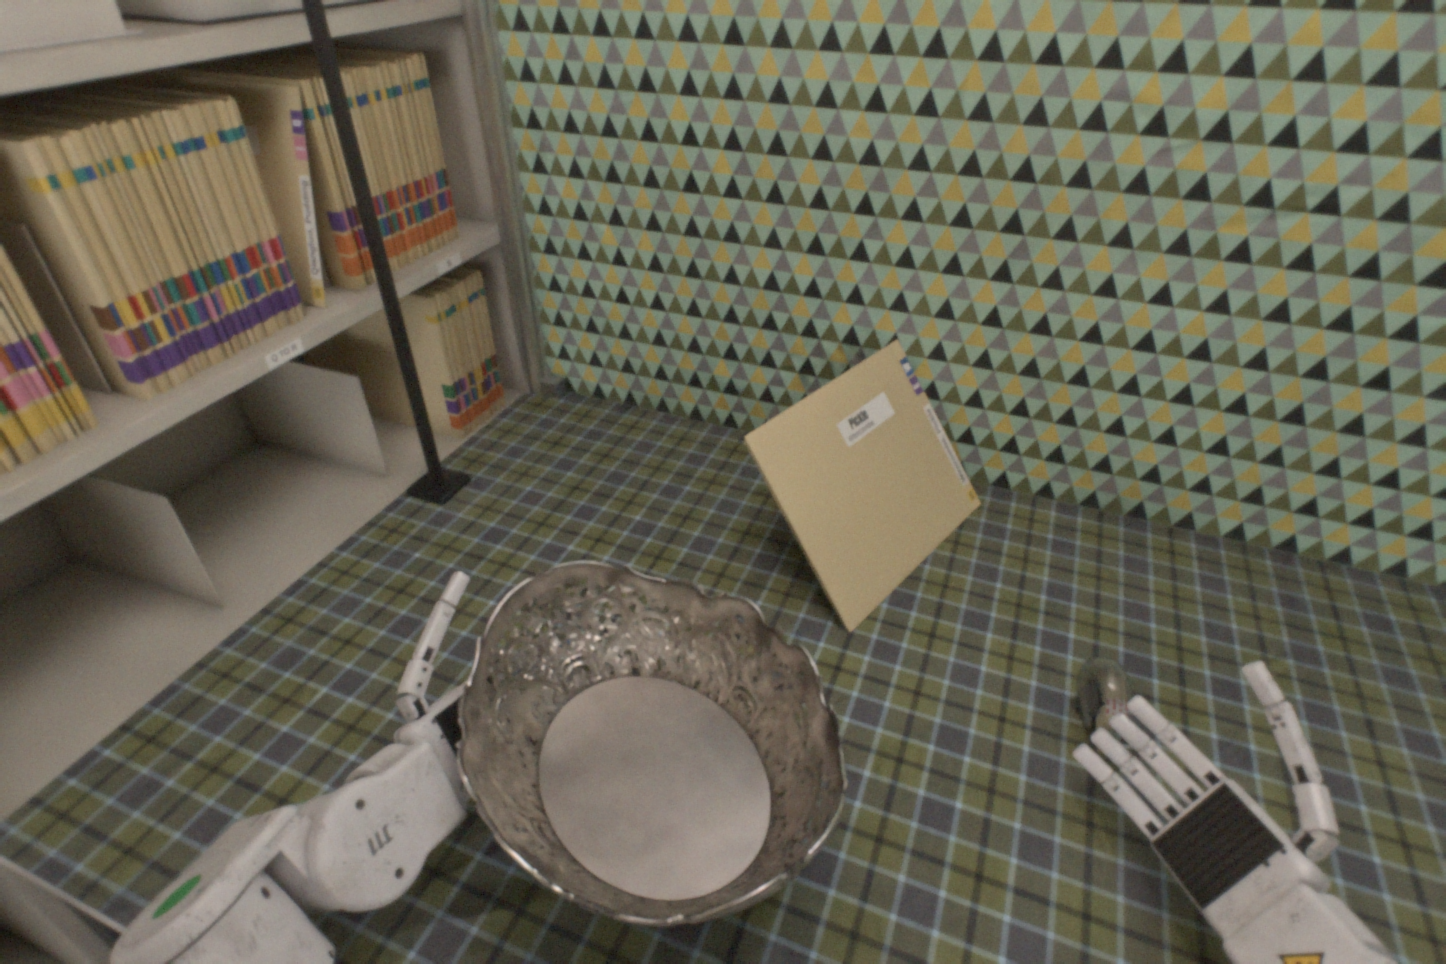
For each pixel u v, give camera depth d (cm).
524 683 70.3
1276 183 76.5
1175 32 73.1
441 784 58.0
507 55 99.5
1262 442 90.2
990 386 99.1
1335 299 79.9
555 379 124.8
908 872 64.3
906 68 83.2
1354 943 44.5
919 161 87.8
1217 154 77.0
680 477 108.2
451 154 117.8
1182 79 74.8
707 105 93.3
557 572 72.3
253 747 73.6
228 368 83.2
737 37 87.9
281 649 83.2
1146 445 95.6
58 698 85.5
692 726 70.9
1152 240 83.2
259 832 49.4
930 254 92.9
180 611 96.0
